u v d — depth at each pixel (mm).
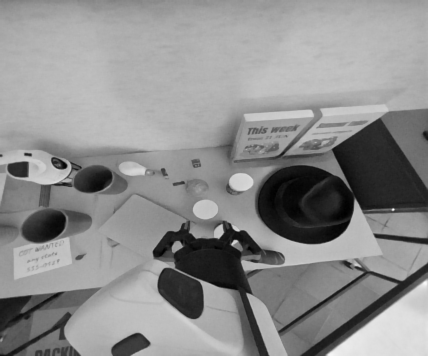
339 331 423
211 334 68
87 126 364
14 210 421
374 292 1128
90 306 75
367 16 202
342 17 200
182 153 518
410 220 1309
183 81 270
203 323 71
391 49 249
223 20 191
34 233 356
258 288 1128
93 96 283
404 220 1308
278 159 514
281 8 185
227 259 142
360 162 478
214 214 344
